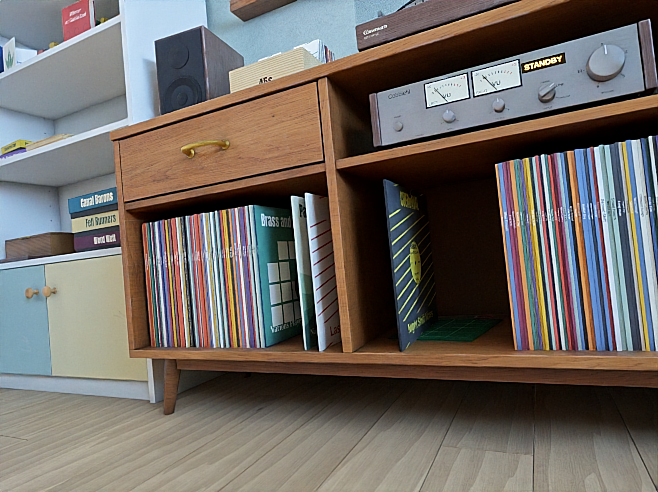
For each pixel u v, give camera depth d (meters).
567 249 0.671
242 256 0.950
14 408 1.243
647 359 0.597
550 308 0.680
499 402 0.936
